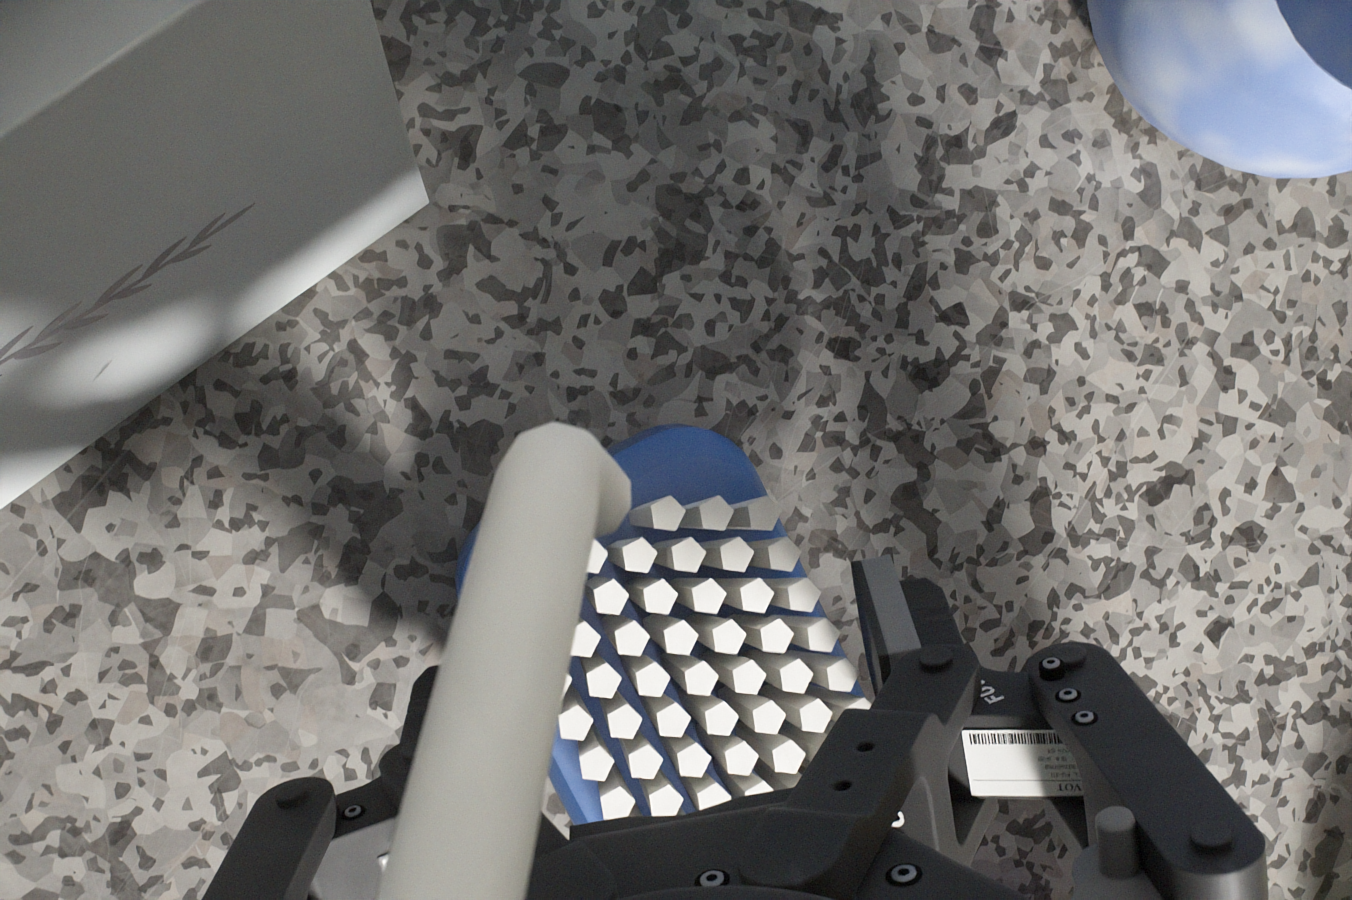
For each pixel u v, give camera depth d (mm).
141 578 300
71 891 300
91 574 298
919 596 287
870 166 326
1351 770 360
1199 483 347
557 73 311
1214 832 203
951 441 334
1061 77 334
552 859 213
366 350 306
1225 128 300
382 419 308
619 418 318
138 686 301
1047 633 341
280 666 307
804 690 283
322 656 308
